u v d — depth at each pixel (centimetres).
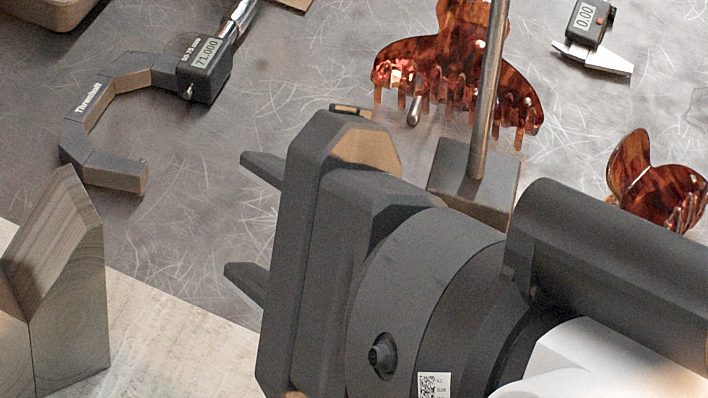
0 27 90.8
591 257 40.7
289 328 52.9
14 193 78.1
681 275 38.0
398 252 46.9
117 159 78.8
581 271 40.9
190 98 86.3
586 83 93.6
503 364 42.8
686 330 37.5
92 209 63.6
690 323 37.3
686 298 37.6
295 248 52.8
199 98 86.0
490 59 70.3
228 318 72.6
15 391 64.9
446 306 44.1
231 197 80.1
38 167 80.1
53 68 87.9
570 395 36.8
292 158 53.1
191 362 69.6
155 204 78.8
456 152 76.5
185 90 85.0
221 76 87.2
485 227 47.6
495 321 42.7
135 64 86.7
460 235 46.6
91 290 64.8
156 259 75.4
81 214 63.3
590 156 87.2
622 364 39.6
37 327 63.6
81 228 62.8
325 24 95.3
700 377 40.5
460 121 88.4
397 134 86.6
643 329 39.1
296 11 96.0
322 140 52.5
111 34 91.5
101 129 83.6
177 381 68.5
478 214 73.7
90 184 79.5
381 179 52.5
